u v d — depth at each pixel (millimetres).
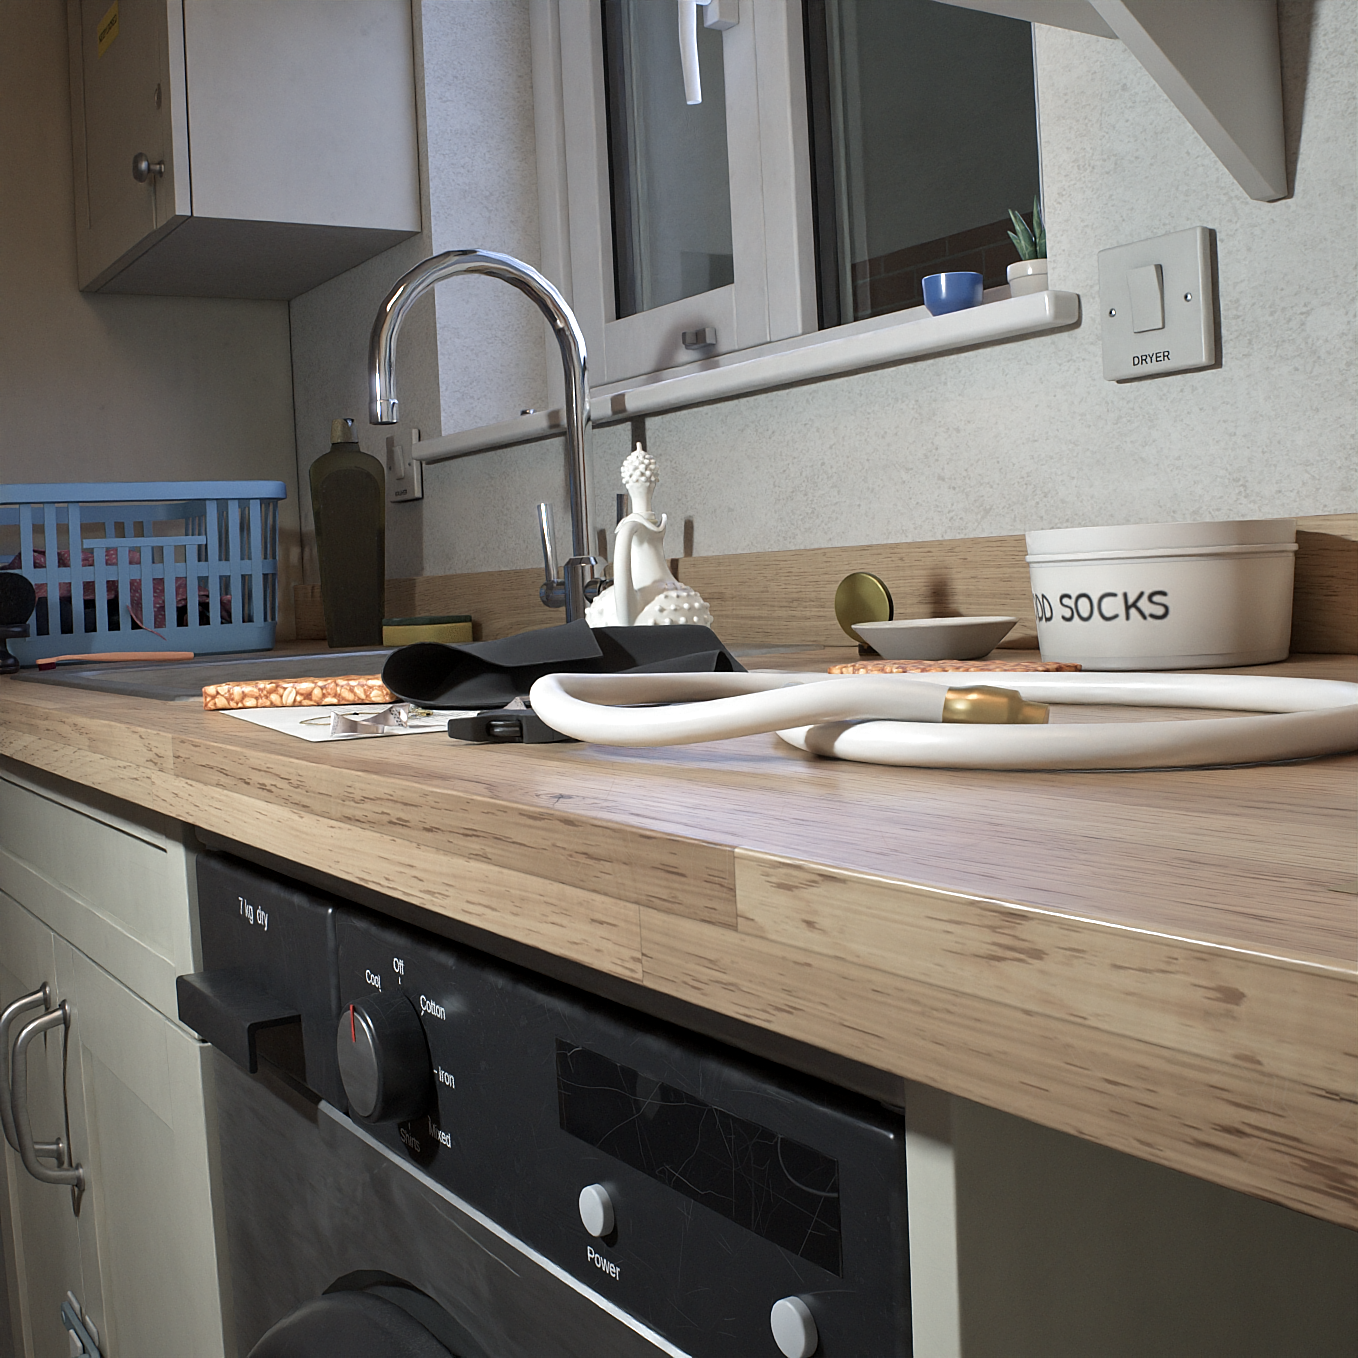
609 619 985
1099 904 280
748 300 1667
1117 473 1065
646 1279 492
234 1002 775
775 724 510
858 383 1283
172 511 2203
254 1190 848
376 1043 615
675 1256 476
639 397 1504
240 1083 854
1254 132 917
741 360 1665
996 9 970
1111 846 336
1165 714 611
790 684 617
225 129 1820
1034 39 1111
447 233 1945
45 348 2178
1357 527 893
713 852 367
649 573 1000
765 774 488
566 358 1465
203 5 1802
